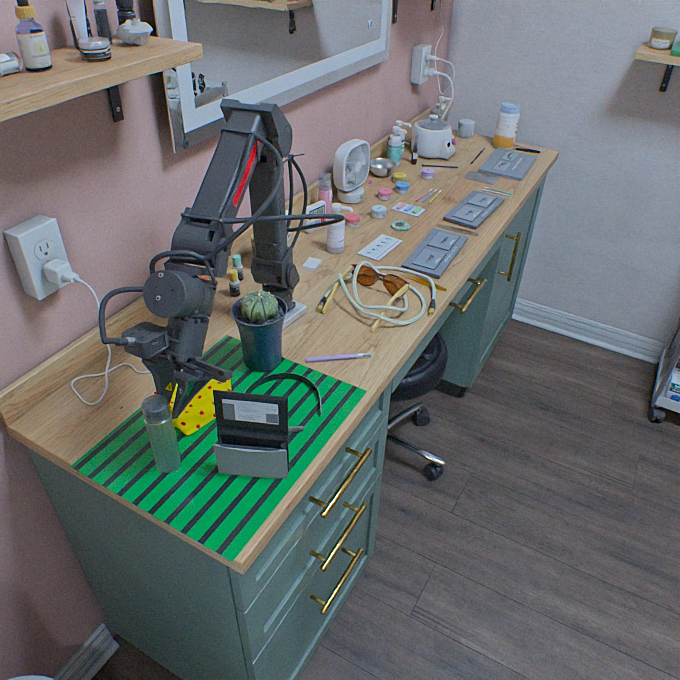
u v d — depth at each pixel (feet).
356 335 3.903
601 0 6.081
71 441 3.119
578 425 6.932
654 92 6.289
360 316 4.072
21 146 2.794
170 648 4.061
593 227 7.409
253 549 2.654
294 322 4.000
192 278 2.592
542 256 7.965
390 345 3.828
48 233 2.949
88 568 4.011
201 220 2.757
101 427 3.204
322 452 3.106
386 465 6.401
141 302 3.815
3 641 3.741
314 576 3.885
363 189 5.491
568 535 5.748
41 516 3.702
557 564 5.497
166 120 3.558
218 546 2.649
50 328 3.302
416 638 4.929
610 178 6.995
